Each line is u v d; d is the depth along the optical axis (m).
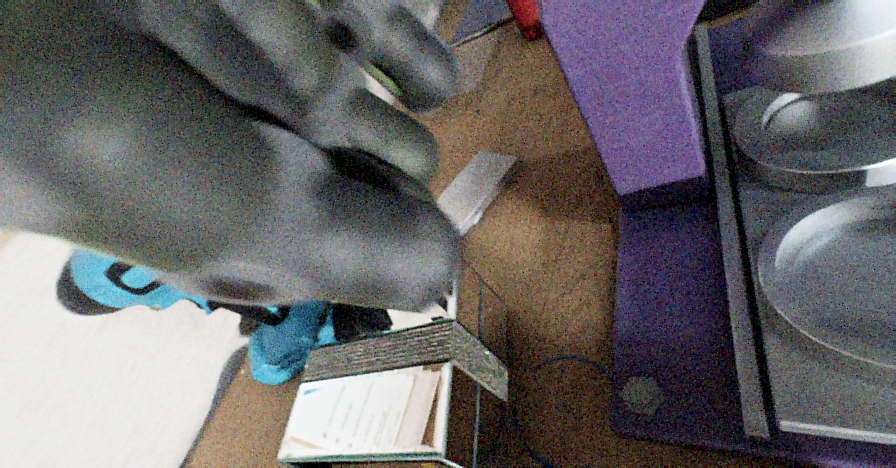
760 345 0.196
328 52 0.064
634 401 0.205
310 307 0.403
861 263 0.178
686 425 0.193
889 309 0.164
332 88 0.067
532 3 0.555
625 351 0.229
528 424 0.248
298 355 0.379
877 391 0.156
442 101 0.081
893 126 0.205
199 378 0.444
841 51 0.165
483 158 0.428
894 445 0.154
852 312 0.170
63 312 0.364
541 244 0.329
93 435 0.369
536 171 0.385
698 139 0.225
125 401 0.390
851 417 0.156
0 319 0.333
